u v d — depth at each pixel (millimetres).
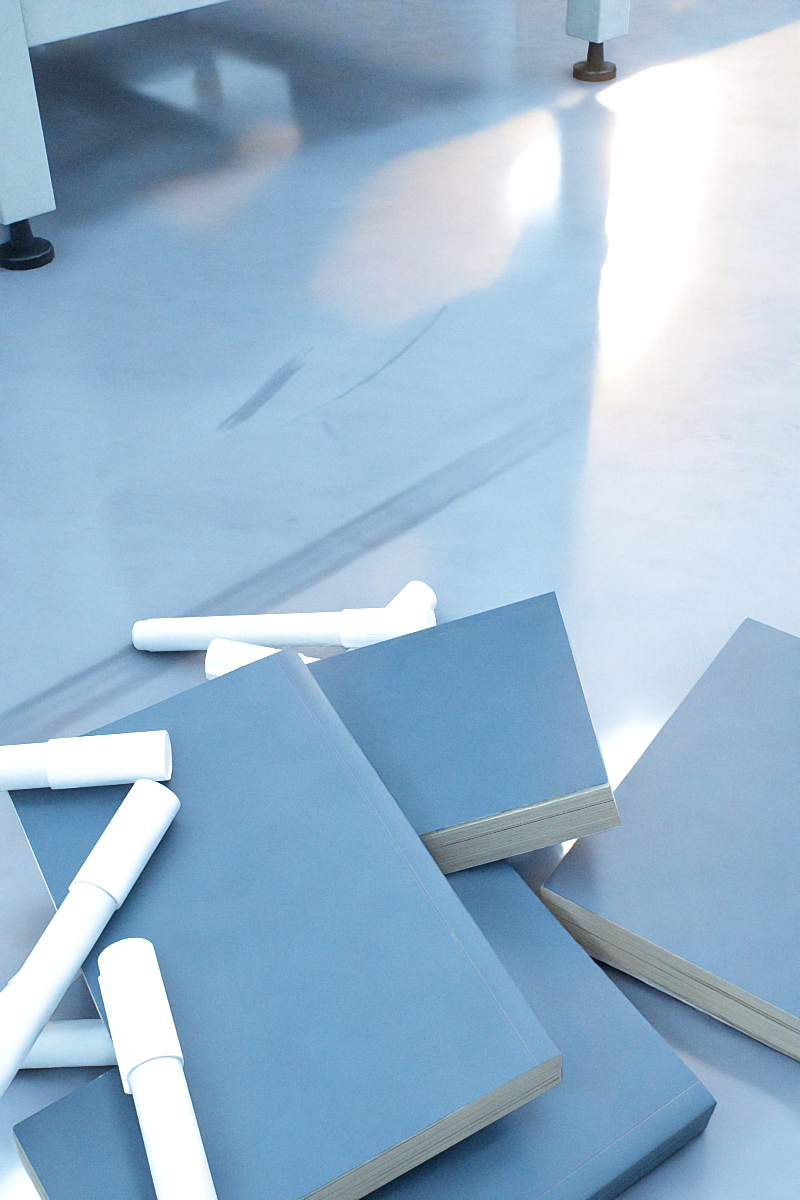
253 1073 397
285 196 1065
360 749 474
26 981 407
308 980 416
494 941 463
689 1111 425
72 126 1202
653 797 520
